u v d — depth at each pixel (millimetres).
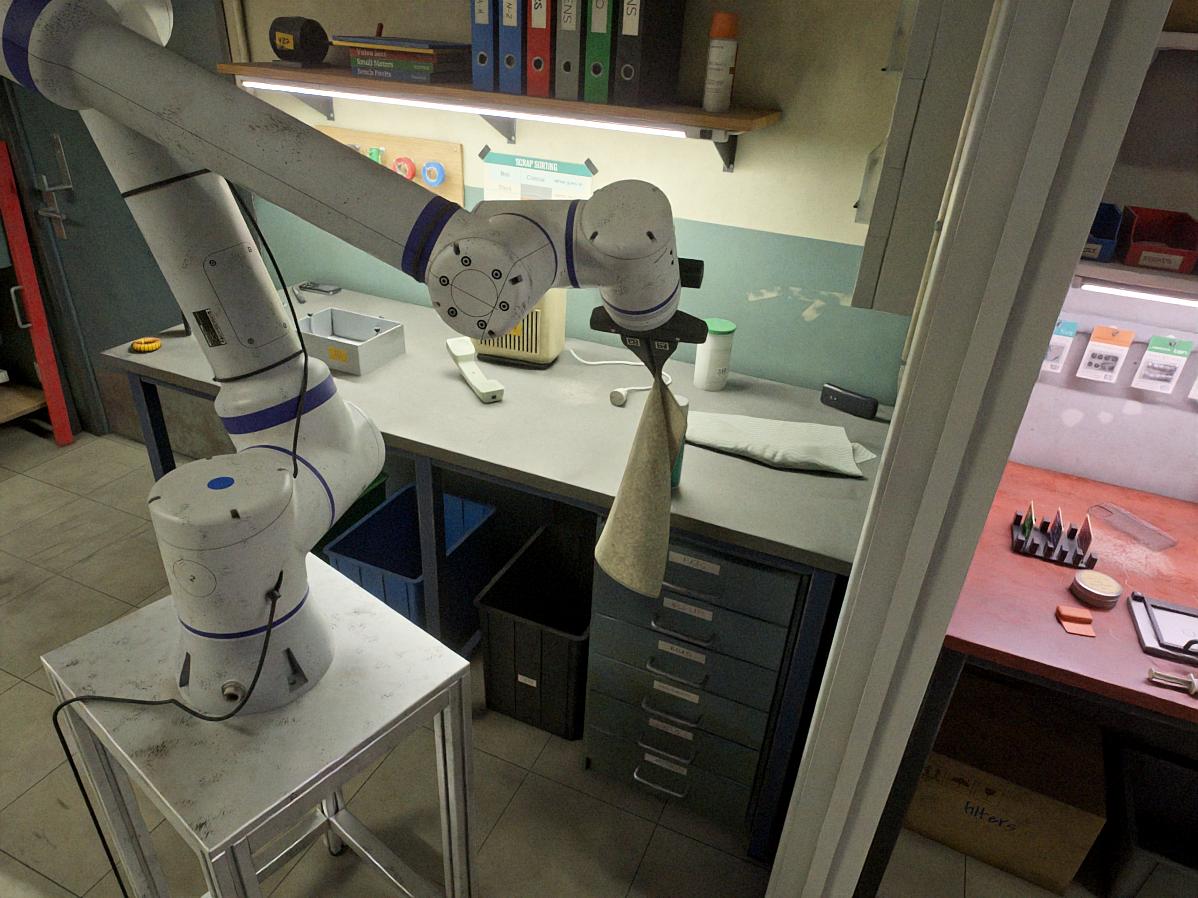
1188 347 1506
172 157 917
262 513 905
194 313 988
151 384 1886
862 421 1739
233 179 774
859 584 1046
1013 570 1399
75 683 1020
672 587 1480
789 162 1684
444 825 1249
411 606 1980
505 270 727
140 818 1231
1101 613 1307
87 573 2426
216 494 916
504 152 1935
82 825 1700
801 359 1863
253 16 2050
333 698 1024
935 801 1743
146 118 750
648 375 1893
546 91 1570
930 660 1052
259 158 747
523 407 1698
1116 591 1317
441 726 1135
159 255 962
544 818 1782
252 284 999
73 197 2670
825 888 1327
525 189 1954
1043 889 1704
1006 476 1703
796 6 1554
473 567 2213
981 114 769
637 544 1268
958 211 813
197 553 891
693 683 1568
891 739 1135
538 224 827
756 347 1895
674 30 1594
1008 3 724
